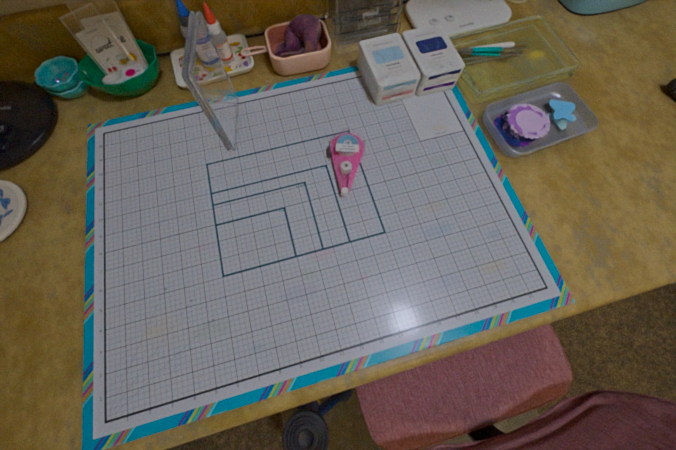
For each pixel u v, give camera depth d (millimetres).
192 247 375
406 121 440
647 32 510
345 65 489
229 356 330
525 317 342
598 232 384
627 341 997
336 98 457
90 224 387
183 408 313
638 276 364
